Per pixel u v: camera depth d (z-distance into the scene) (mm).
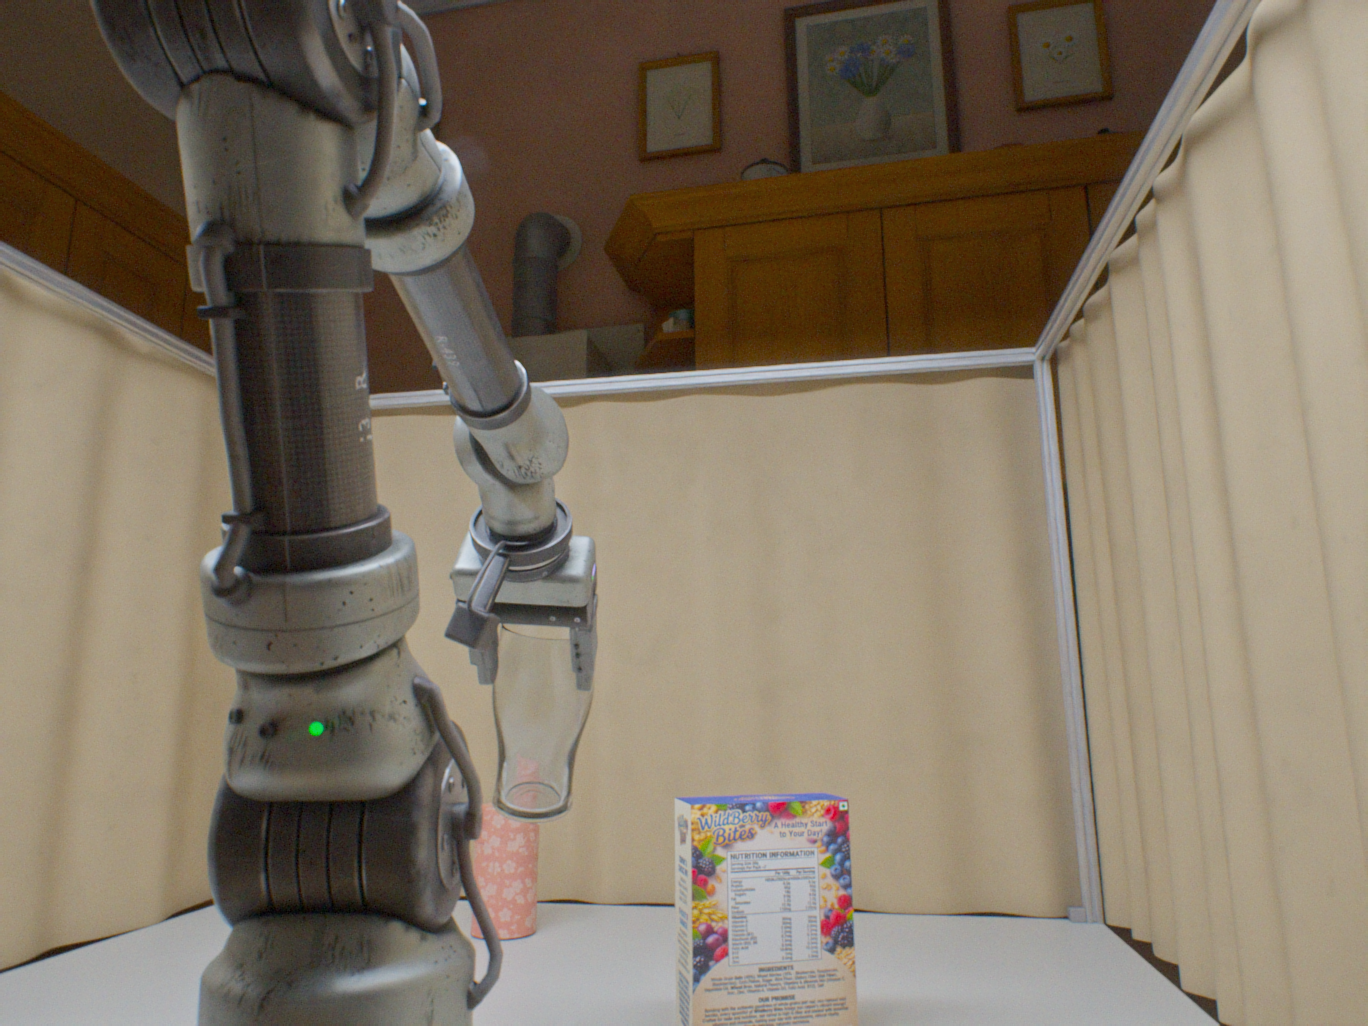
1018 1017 825
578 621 647
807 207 1919
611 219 2425
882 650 1308
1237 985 798
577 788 1365
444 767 373
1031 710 1262
